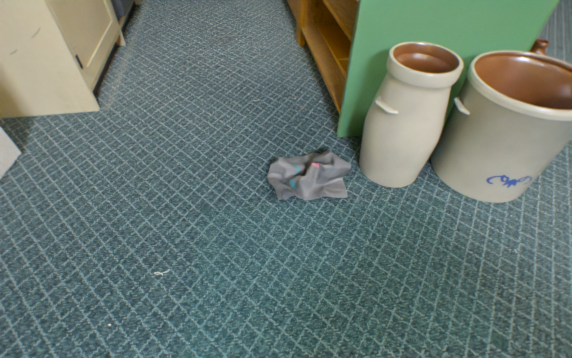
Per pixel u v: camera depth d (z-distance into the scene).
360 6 0.842
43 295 0.766
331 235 0.889
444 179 1.019
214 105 1.305
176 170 1.054
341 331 0.717
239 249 0.857
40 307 0.746
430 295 0.774
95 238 0.875
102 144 1.139
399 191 1.000
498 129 0.812
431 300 0.765
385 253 0.852
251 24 1.864
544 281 0.800
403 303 0.760
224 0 2.132
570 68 0.869
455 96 1.113
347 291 0.780
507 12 0.915
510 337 0.709
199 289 0.781
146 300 0.760
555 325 0.728
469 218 0.931
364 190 1.002
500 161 0.860
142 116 1.253
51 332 0.709
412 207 0.958
